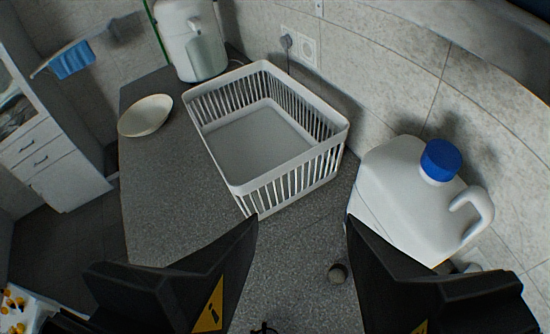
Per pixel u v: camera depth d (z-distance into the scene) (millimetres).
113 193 1868
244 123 729
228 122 742
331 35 460
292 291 410
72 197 1673
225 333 84
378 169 292
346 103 533
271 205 488
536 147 159
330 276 413
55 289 1331
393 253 73
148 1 1368
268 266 451
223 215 544
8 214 1751
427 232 225
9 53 850
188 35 782
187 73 908
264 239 490
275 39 707
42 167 1380
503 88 182
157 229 547
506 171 212
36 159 1319
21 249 1612
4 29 801
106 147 1938
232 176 607
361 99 474
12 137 1127
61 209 1686
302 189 508
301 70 657
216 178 617
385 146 316
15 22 917
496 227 246
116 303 54
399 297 55
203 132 715
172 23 742
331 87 560
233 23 985
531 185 175
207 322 70
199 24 693
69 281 1373
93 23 1283
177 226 544
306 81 662
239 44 1052
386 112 419
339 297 385
